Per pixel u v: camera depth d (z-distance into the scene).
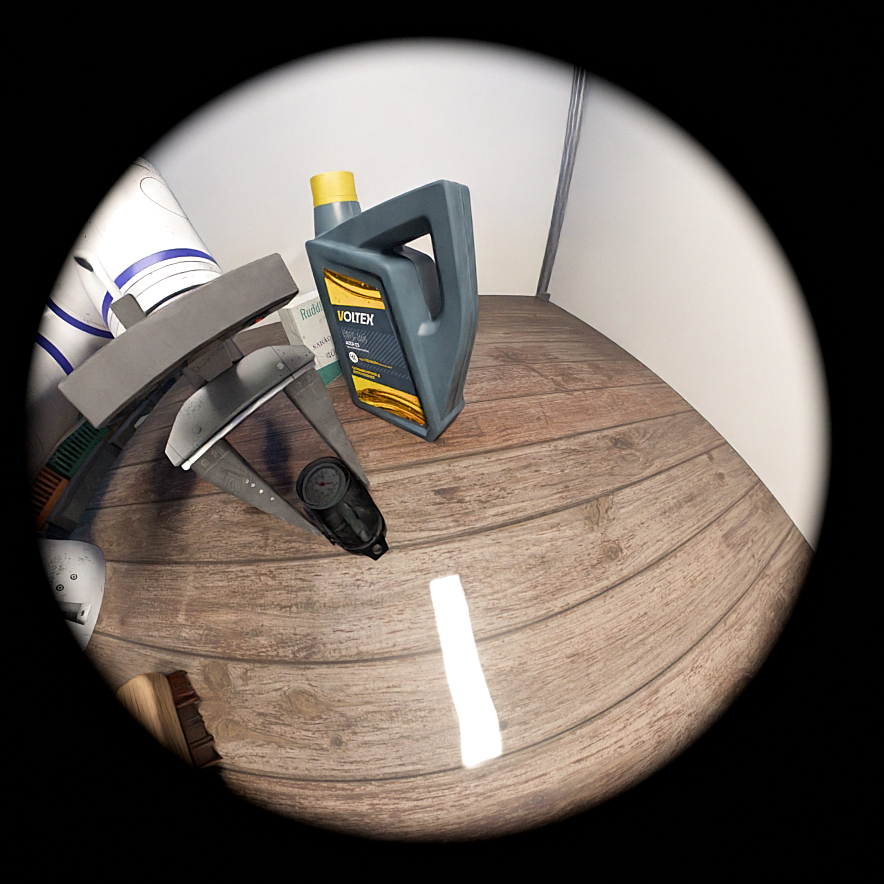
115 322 0.075
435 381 0.227
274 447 0.295
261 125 0.254
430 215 0.122
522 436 0.296
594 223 0.437
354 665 0.140
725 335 0.243
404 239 0.152
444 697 0.124
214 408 0.135
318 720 0.108
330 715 0.112
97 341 0.090
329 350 0.358
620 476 0.247
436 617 0.167
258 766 0.076
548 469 0.260
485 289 0.734
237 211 0.391
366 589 0.182
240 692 0.113
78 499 0.497
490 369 0.404
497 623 0.160
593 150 0.323
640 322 0.421
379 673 0.137
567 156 0.381
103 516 0.202
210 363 0.112
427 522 0.225
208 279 0.105
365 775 0.083
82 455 0.744
